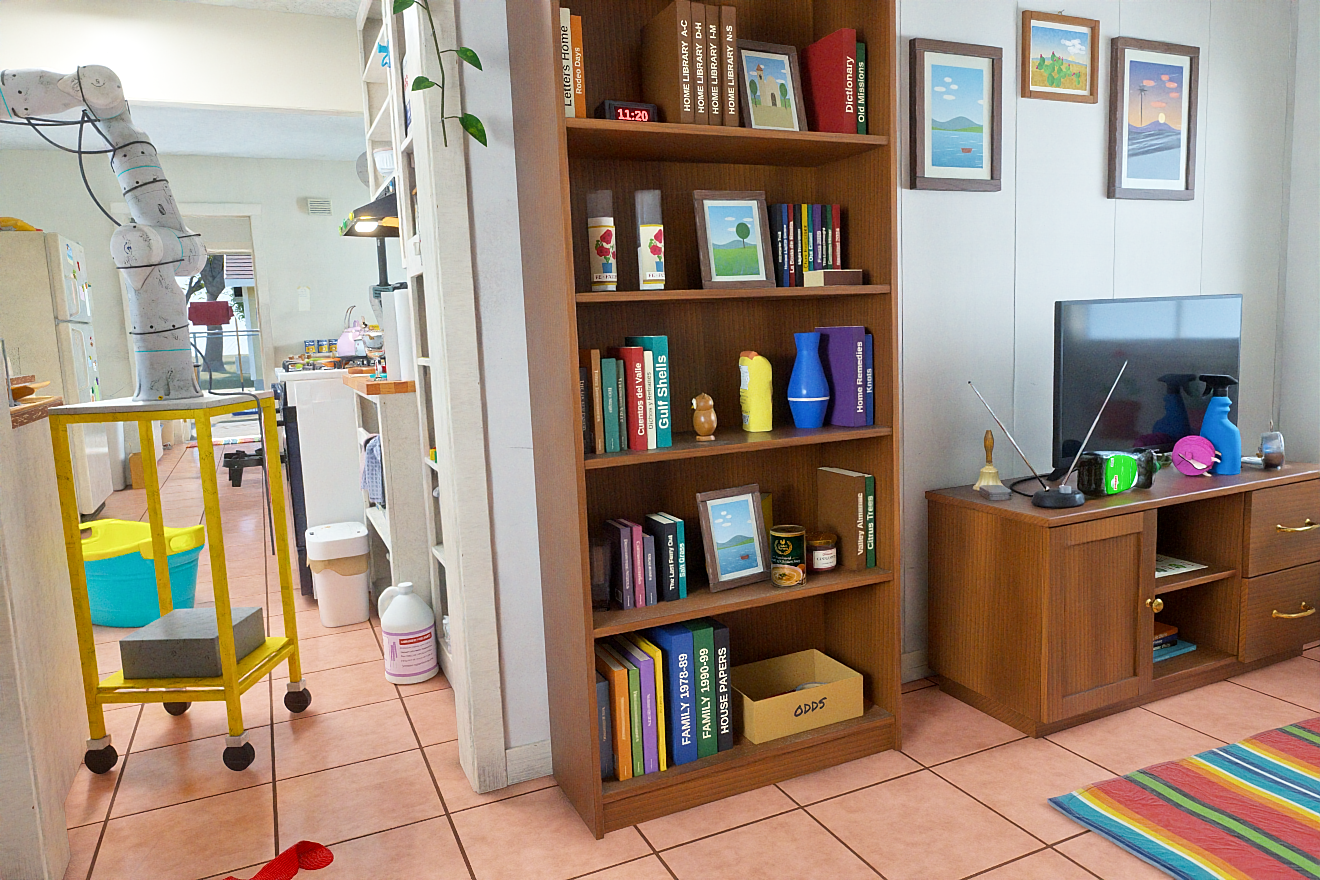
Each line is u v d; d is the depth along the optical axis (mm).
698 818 1837
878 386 2016
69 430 4886
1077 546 2047
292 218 6939
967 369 2464
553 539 1855
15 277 4708
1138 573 2145
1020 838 1719
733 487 1988
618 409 1786
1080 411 2287
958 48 2307
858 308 2057
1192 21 2702
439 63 1754
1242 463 2538
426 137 1802
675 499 2088
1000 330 2500
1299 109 2929
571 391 1659
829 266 2027
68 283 4900
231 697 2099
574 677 1807
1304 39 2897
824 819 1813
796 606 2263
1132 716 2207
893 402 1976
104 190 6405
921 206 2342
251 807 1957
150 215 2160
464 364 1864
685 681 1868
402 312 2676
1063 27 2482
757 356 1969
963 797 1873
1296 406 3022
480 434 1893
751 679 2174
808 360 2007
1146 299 2350
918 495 2434
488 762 1973
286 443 3306
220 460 7786
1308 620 2449
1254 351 2983
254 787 2044
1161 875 1590
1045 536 2004
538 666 2017
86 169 6347
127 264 2079
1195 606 2456
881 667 2101
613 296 1678
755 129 1769
